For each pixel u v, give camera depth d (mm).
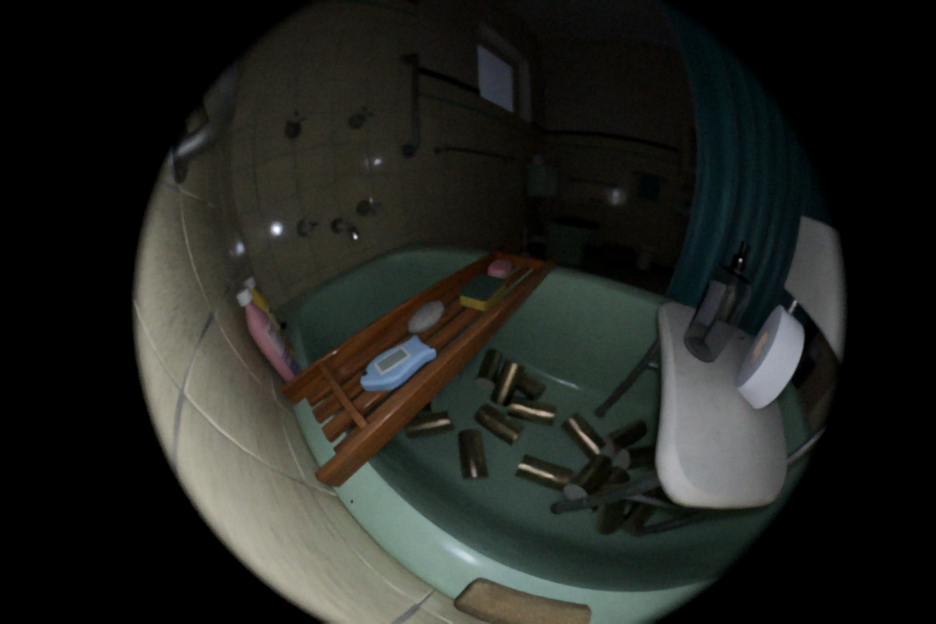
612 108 1248
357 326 704
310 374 233
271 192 334
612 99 1175
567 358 673
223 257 137
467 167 1081
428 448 509
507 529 252
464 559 87
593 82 1140
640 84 859
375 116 513
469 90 800
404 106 584
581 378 663
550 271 578
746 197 148
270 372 205
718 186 199
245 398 90
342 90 332
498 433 513
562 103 1496
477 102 897
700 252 303
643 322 478
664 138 1118
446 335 347
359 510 114
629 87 962
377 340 335
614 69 888
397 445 461
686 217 1211
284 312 440
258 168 250
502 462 477
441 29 377
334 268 651
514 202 1691
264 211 337
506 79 1157
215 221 102
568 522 301
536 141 1690
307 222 445
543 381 719
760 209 128
